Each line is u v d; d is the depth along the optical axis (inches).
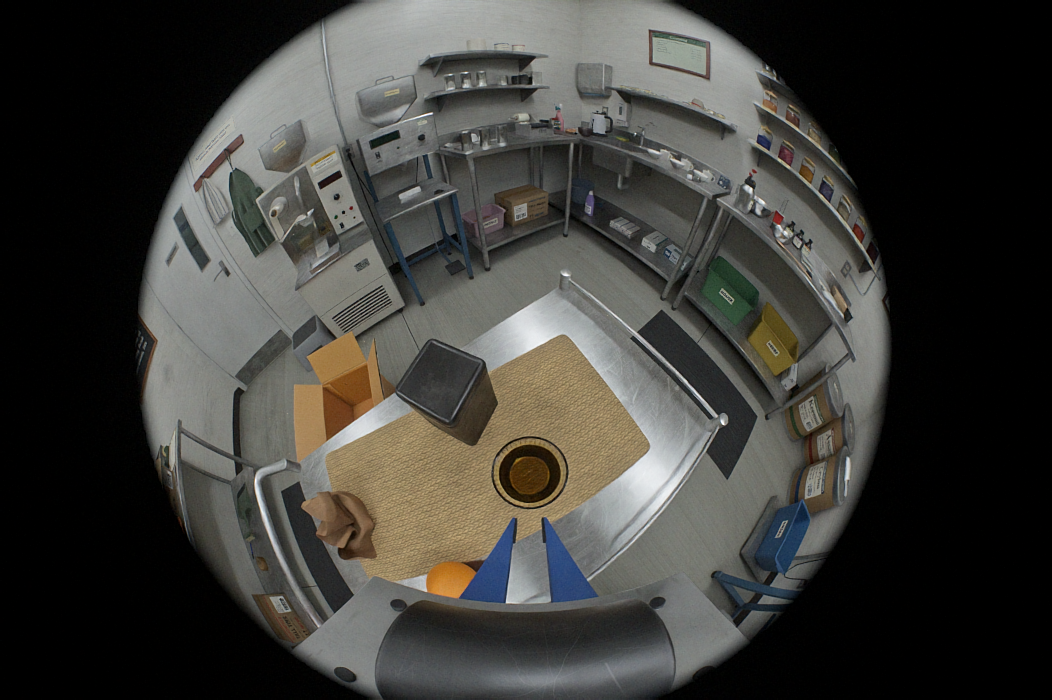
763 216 26.92
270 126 14.52
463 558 9.94
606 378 15.71
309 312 59.36
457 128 47.98
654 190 60.70
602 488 11.87
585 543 10.22
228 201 18.15
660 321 57.19
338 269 42.52
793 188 17.59
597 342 17.24
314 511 8.72
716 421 11.84
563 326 18.13
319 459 12.95
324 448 13.46
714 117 21.99
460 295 65.25
